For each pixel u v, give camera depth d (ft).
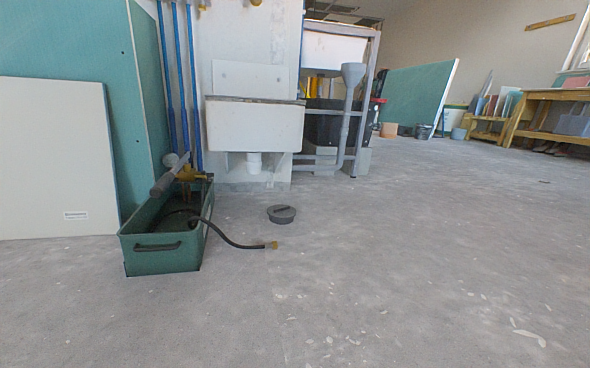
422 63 18.079
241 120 2.519
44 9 2.070
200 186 3.510
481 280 2.247
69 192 2.435
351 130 4.998
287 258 2.395
